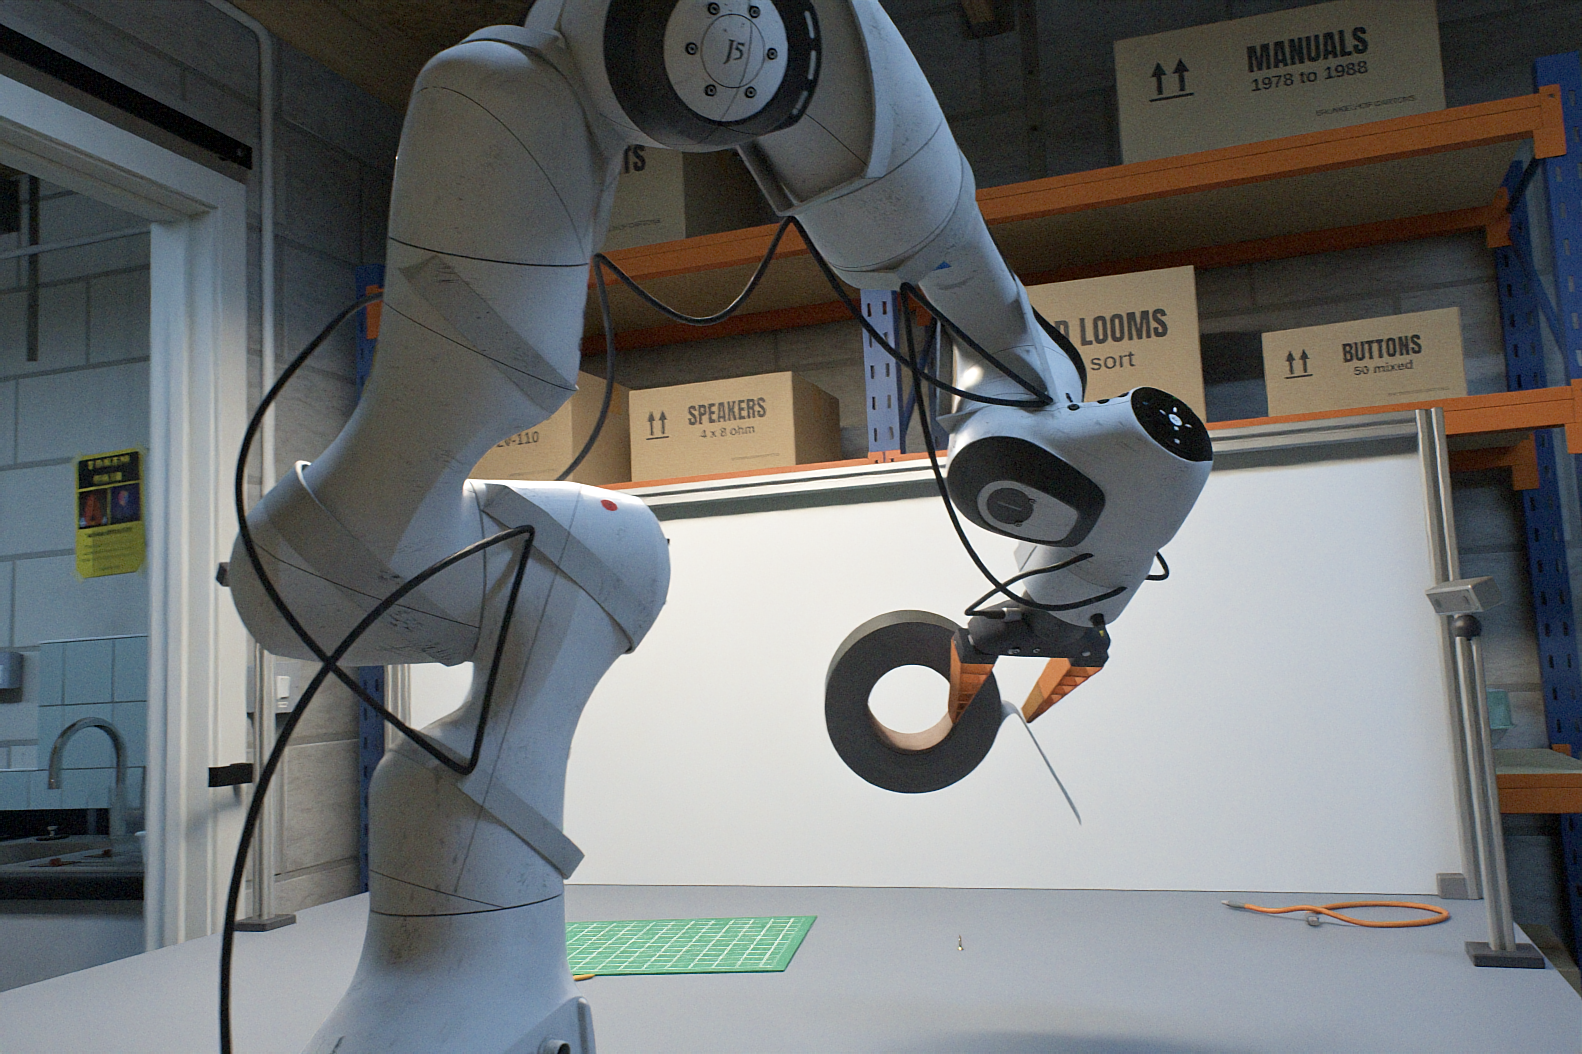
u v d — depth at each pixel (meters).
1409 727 1.672
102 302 3.252
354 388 2.556
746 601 1.989
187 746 2.151
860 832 1.897
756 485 1.976
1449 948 1.358
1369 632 1.697
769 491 1.961
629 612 0.796
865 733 1.148
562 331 0.731
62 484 3.240
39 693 3.192
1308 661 1.718
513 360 0.713
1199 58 1.972
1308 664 1.718
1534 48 2.231
